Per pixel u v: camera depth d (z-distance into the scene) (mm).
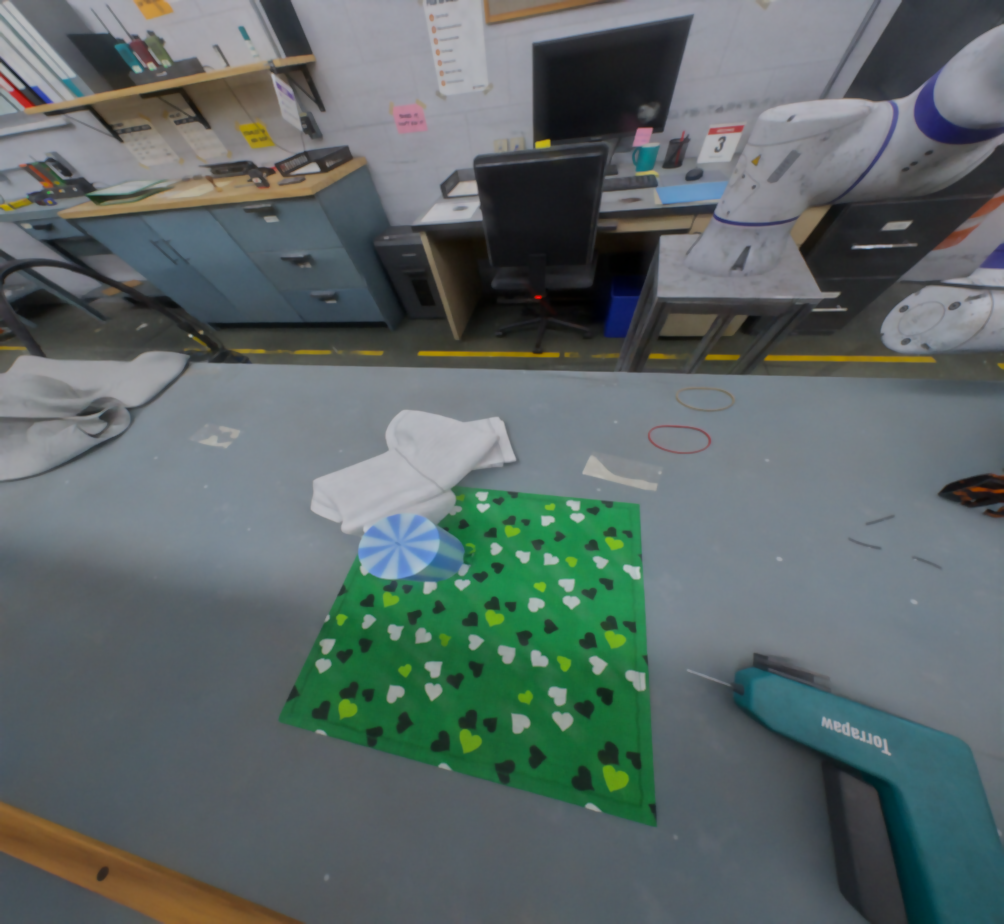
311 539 366
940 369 1421
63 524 421
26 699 297
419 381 521
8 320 1011
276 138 1641
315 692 274
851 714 210
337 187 1513
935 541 293
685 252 818
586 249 1241
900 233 1188
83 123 1612
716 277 728
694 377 457
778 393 421
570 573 311
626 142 1461
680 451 383
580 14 1159
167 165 1837
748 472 356
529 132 1478
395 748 246
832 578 284
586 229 1169
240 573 350
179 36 1355
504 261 1349
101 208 1580
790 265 724
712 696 245
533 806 220
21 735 280
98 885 217
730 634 268
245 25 1300
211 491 427
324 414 497
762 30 1134
